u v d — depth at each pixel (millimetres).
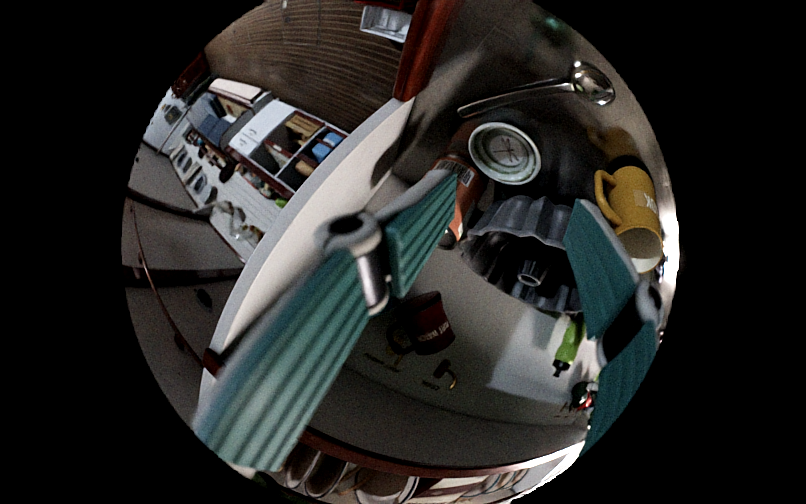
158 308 439
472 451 199
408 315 324
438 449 190
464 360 406
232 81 1537
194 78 1057
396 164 409
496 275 405
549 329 462
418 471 129
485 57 129
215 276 1205
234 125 1565
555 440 245
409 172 409
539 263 266
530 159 203
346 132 1871
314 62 1112
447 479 149
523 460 152
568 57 67
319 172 184
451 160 293
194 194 1866
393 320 396
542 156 196
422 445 192
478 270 399
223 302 1116
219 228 1918
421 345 327
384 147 279
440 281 427
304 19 635
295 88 1526
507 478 160
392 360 381
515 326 442
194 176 1899
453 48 137
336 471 158
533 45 83
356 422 193
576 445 163
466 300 430
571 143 150
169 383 199
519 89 142
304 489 111
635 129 59
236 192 2035
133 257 337
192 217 1570
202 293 883
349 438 152
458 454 184
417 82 189
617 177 114
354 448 132
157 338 306
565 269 315
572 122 129
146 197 676
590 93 81
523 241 303
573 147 152
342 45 886
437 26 106
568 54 64
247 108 1583
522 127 182
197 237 1430
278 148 1680
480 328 425
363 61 991
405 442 188
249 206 2048
